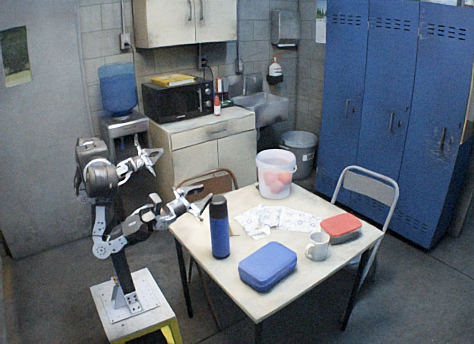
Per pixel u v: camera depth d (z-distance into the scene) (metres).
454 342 1.455
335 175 2.809
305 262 1.233
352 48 2.306
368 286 2.002
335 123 2.658
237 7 2.735
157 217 0.979
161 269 2.211
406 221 2.295
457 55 1.653
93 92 2.282
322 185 2.975
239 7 2.774
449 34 1.652
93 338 1.608
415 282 1.979
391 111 2.187
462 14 1.530
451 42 1.659
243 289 1.111
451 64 1.707
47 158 2.128
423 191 2.118
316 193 3.162
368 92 2.307
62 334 1.593
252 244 1.346
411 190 2.203
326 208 1.584
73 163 2.269
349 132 2.561
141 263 2.262
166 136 2.217
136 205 2.409
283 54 3.269
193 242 1.360
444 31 1.673
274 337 1.682
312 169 3.650
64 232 2.380
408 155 2.160
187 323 1.778
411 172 2.170
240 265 1.129
